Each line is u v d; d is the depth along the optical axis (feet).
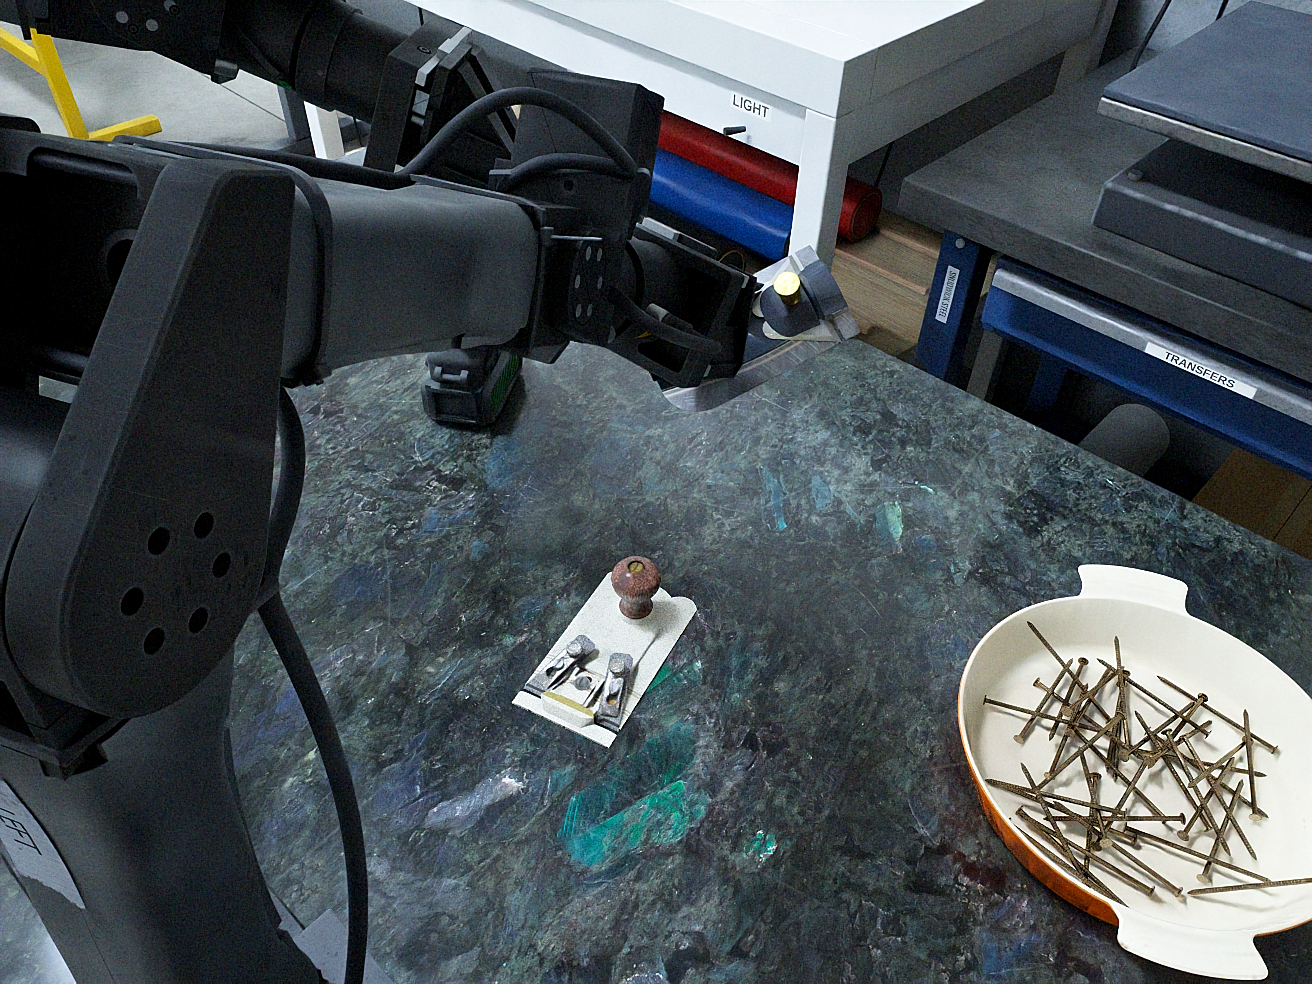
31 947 1.856
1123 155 3.921
